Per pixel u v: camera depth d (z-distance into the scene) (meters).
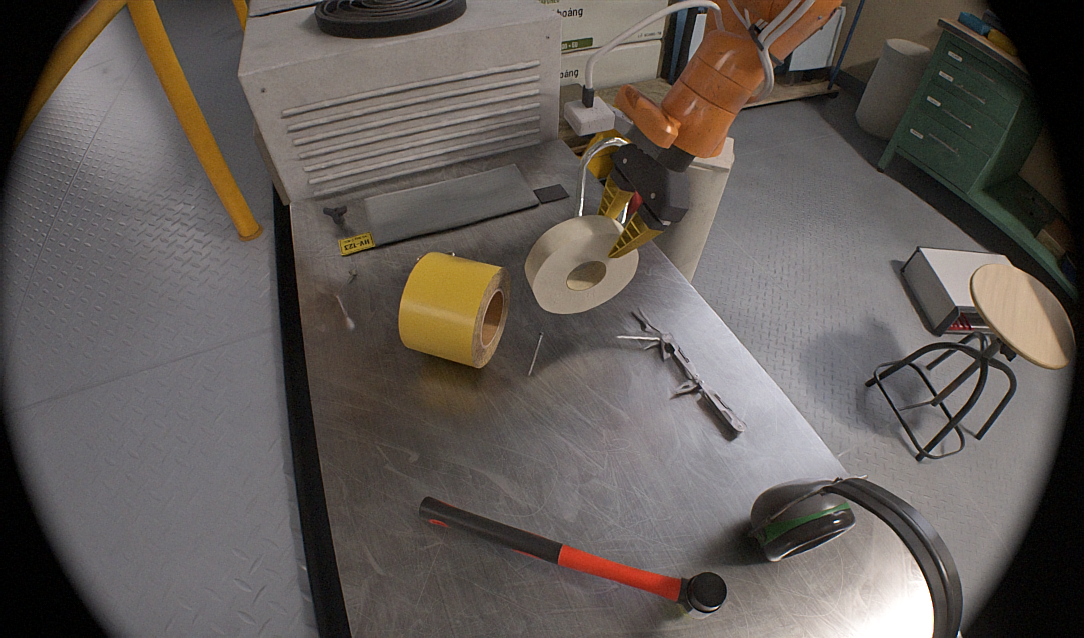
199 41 1.844
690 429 0.594
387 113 0.884
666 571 0.484
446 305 0.566
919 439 1.401
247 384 0.728
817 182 2.339
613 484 0.548
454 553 0.498
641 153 0.516
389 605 0.461
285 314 1.245
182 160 1.183
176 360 0.756
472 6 0.922
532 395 0.627
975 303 1.084
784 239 2.040
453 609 0.461
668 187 0.485
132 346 0.774
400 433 0.591
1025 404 1.460
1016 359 1.594
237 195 0.893
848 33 2.676
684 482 0.549
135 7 0.598
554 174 0.969
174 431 0.669
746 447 0.577
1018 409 1.449
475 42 0.853
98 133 1.329
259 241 0.956
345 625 0.773
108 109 1.447
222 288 0.868
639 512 0.527
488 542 0.506
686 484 0.547
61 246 0.962
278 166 0.868
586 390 0.632
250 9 0.940
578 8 2.148
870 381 1.521
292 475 0.632
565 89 2.362
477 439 0.586
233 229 0.984
